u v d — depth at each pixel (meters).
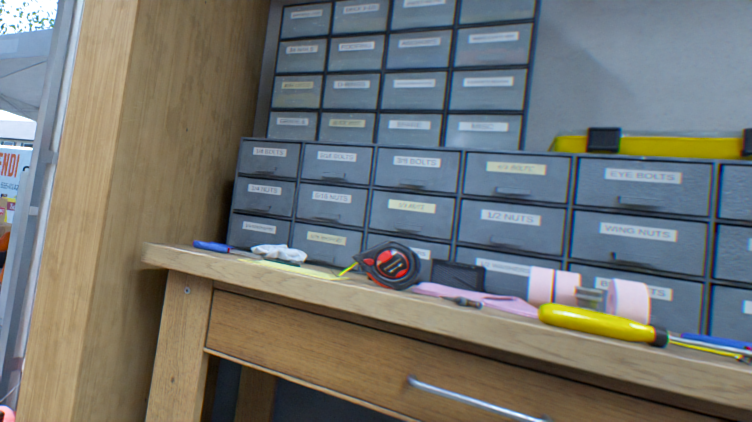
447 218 0.886
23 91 7.391
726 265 0.694
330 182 1.021
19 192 3.185
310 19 1.302
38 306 0.900
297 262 0.970
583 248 0.779
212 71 1.159
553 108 1.038
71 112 0.924
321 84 1.251
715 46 0.921
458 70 1.011
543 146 1.038
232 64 1.254
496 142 1.079
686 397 0.514
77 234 0.871
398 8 1.164
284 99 1.223
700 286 0.705
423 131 1.163
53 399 0.846
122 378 0.951
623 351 0.517
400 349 0.663
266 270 0.747
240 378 1.280
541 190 0.818
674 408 0.518
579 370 0.562
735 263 0.689
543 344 0.552
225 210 1.304
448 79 1.017
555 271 0.743
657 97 0.954
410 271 0.703
